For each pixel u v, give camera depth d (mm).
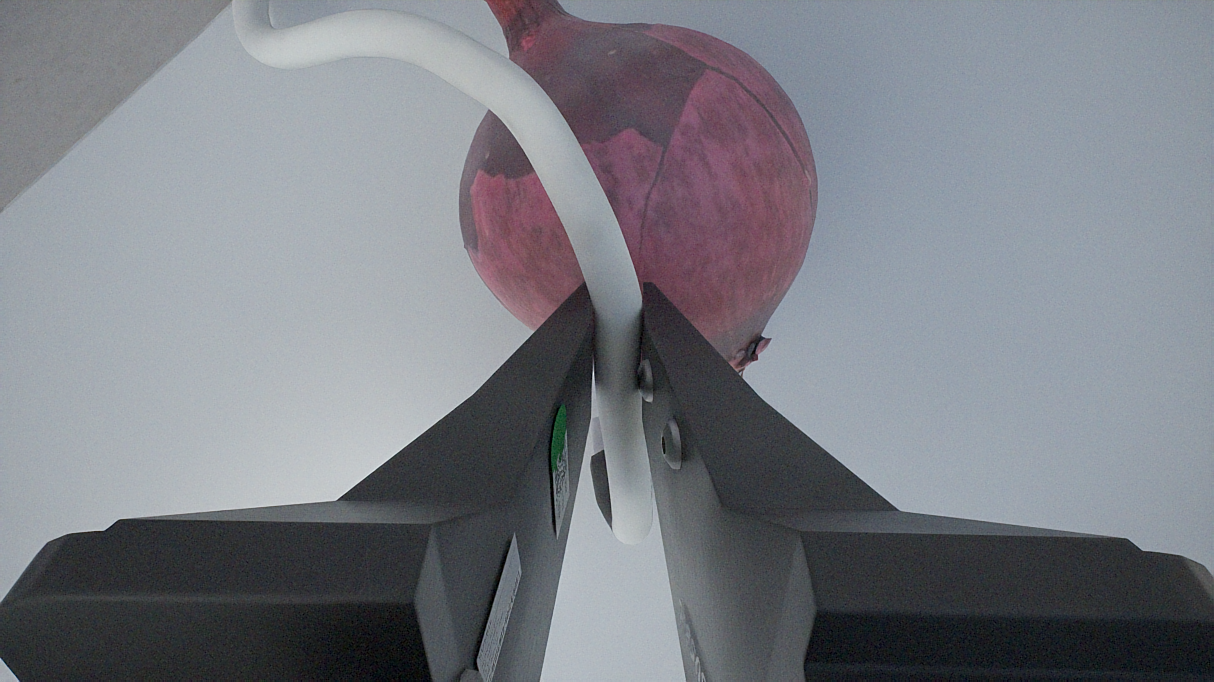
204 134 197
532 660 94
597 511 206
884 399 205
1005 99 199
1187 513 208
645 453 128
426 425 203
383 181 198
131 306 200
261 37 156
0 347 200
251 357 201
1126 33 198
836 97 198
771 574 60
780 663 58
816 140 199
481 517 65
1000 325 204
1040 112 200
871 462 206
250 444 203
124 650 53
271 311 200
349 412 203
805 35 197
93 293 199
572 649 209
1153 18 198
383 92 197
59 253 199
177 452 203
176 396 202
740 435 85
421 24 121
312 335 201
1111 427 206
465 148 198
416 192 199
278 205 198
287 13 195
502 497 75
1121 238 202
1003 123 200
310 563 51
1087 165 201
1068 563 50
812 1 197
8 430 202
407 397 203
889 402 205
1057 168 201
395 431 203
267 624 50
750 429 86
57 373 201
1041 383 205
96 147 197
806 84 198
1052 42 198
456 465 80
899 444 206
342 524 53
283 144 197
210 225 199
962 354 204
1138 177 201
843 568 50
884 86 198
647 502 136
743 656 70
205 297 200
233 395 202
